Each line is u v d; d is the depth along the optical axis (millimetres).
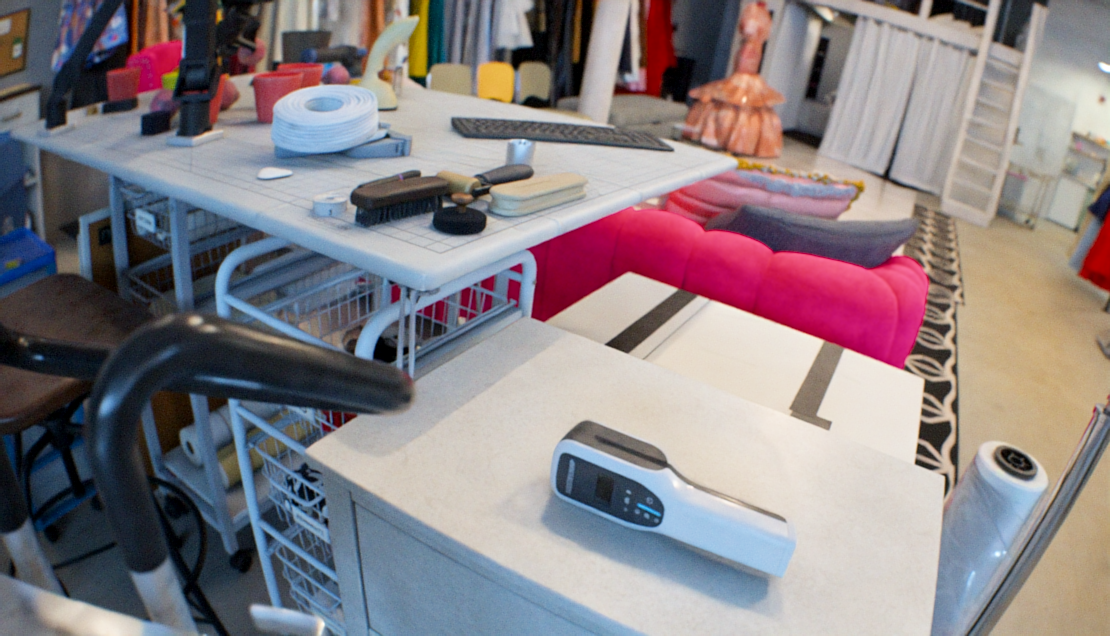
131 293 1107
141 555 261
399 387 388
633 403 770
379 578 638
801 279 1801
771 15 8354
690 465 688
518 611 562
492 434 667
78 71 942
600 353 858
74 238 2609
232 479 1295
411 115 1304
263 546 1039
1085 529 2143
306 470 1006
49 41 2104
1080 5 8583
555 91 6423
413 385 407
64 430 823
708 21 10715
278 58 3476
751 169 2121
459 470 609
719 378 1189
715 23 11043
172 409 1399
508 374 771
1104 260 5332
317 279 1384
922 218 6525
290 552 1422
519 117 1447
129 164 796
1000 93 7586
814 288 1787
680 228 1917
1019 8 9093
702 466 691
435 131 1182
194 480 1308
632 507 572
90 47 938
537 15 5622
